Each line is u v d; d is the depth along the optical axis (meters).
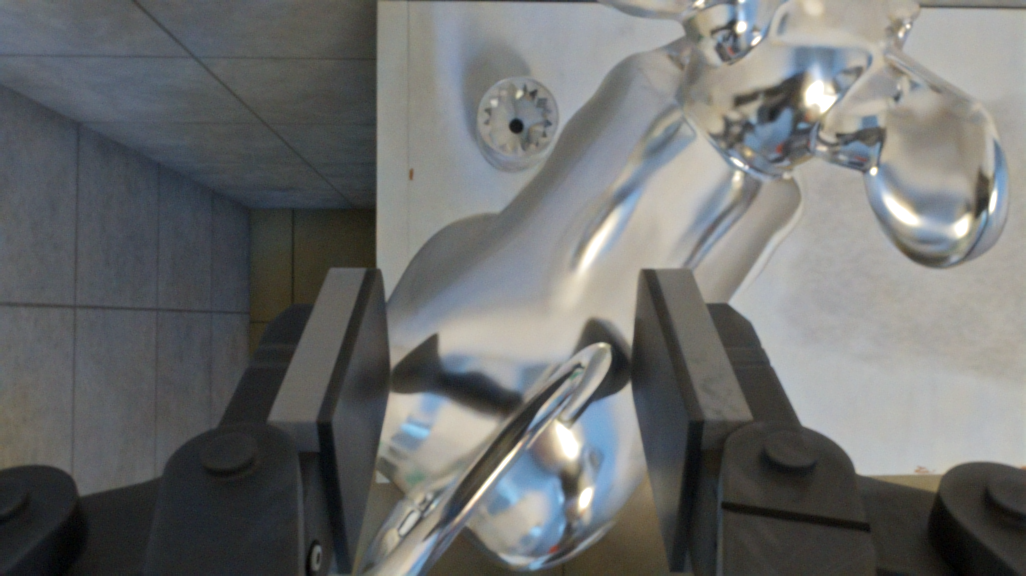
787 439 0.078
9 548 0.068
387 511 1.376
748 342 0.105
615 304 0.127
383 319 0.119
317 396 0.088
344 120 0.786
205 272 1.154
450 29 0.487
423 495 0.136
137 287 0.923
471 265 0.133
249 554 0.067
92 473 0.814
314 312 0.103
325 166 1.017
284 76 0.645
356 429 0.098
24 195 0.693
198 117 0.772
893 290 0.494
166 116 0.768
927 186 0.119
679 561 0.095
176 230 1.044
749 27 0.126
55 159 0.745
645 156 0.140
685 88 0.142
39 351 0.716
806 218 0.493
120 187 0.880
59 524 0.070
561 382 0.108
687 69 0.142
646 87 0.148
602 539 1.393
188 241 1.087
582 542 0.131
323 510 0.088
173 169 1.031
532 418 0.111
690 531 0.092
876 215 0.132
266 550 0.068
